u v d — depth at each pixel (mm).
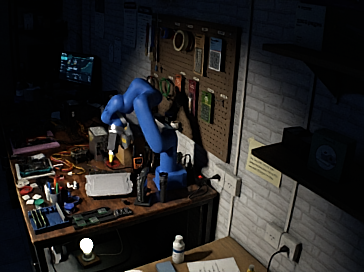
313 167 985
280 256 1453
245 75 1448
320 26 923
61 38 4219
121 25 2495
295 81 1237
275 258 1483
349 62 822
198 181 1794
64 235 1398
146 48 2053
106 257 1771
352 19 833
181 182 1773
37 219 1458
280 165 1020
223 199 1756
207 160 1822
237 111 1550
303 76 1201
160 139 1601
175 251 1512
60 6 4080
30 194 1641
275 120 1360
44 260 1404
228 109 1565
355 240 1108
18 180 1739
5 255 2506
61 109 2784
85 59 3002
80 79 3056
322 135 941
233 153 1625
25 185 1690
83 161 1990
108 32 2744
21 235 2752
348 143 891
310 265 1307
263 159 1076
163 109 2093
